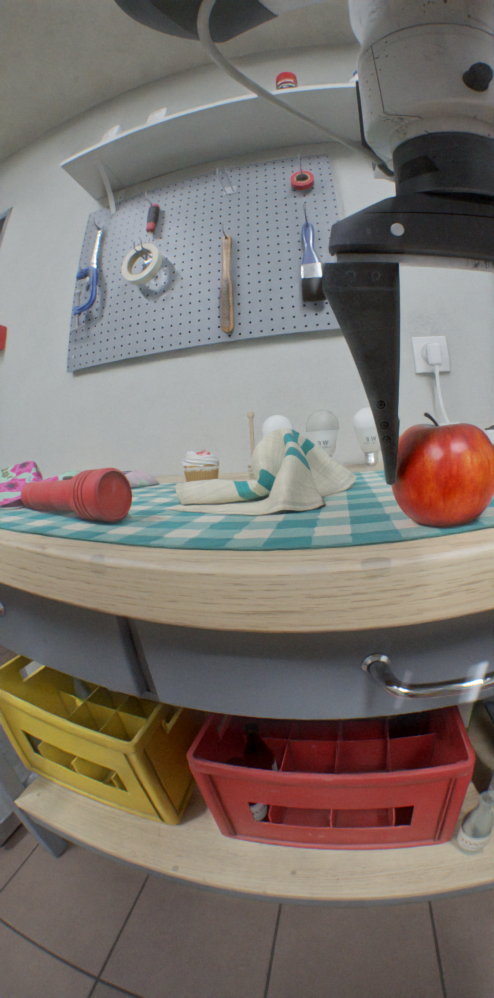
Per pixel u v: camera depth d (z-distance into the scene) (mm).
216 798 294
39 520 241
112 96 932
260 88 103
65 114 926
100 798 311
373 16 86
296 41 831
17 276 910
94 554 167
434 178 116
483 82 76
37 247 907
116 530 224
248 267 792
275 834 285
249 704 205
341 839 272
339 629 149
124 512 257
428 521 185
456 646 194
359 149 139
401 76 92
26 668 844
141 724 503
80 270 848
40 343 875
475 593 143
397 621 146
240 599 154
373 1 79
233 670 208
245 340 806
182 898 215
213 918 182
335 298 148
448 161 109
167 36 705
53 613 224
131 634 241
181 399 814
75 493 236
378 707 196
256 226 797
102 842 225
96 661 218
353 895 179
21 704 324
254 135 762
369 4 82
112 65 764
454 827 247
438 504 174
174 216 823
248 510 295
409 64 87
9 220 946
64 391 854
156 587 158
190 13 64
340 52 841
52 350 867
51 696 493
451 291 766
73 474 445
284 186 797
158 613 157
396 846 253
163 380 821
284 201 794
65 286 876
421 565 147
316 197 786
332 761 463
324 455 394
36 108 815
